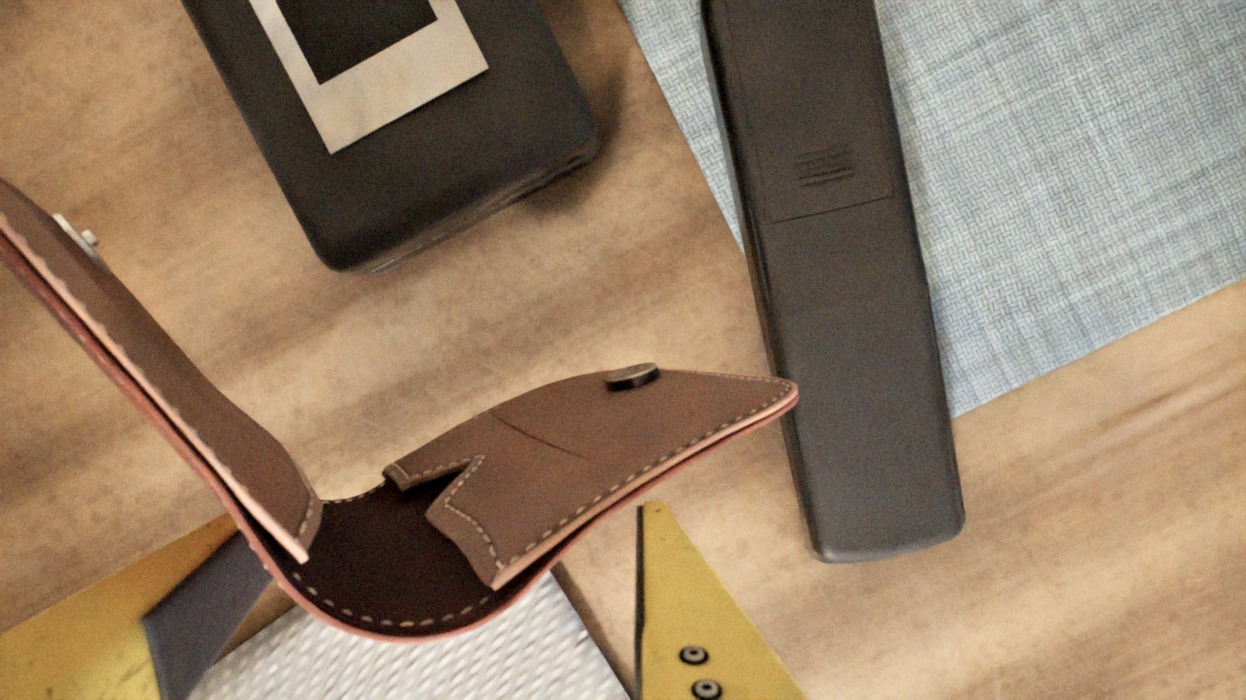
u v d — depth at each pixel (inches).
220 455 4.28
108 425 10.61
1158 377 10.00
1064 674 10.41
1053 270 9.85
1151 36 9.54
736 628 3.91
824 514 9.49
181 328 10.44
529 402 8.48
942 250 9.88
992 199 9.80
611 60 9.90
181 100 10.16
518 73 8.42
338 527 7.17
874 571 10.38
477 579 5.31
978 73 9.66
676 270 10.11
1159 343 9.96
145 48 10.12
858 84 8.86
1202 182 9.68
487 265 10.20
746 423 5.68
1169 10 9.51
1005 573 10.31
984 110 9.70
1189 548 10.19
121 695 3.97
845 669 10.52
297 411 10.49
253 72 8.53
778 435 10.26
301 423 10.50
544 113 8.45
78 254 4.92
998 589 10.34
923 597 10.39
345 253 8.72
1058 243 9.82
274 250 10.30
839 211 8.99
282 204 10.24
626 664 10.64
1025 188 9.77
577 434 6.63
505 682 10.55
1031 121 9.69
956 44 9.64
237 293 10.37
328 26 8.41
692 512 10.40
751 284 9.86
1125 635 10.33
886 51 9.68
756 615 10.50
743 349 10.18
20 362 10.58
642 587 4.37
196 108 10.16
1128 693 10.40
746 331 10.15
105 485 10.69
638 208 10.06
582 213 10.09
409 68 8.43
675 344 10.20
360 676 10.62
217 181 10.24
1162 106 9.61
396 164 8.57
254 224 10.28
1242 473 10.07
